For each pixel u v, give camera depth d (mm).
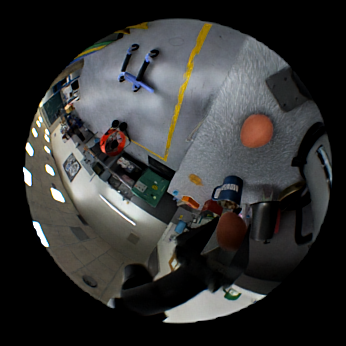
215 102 151
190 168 382
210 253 487
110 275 706
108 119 1958
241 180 272
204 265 67
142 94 1046
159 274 846
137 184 2585
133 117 1537
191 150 300
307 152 56
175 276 64
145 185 2632
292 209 174
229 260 360
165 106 1106
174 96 932
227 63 365
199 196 569
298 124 58
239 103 125
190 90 794
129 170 2882
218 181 356
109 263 1105
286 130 92
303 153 72
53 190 1137
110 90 1093
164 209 3071
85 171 2792
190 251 89
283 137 107
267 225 149
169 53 435
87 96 1376
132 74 761
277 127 105
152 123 1476
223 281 51
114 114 1682
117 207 2683
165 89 885
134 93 1064
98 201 2540
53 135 2492
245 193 323
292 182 145
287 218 199
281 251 111
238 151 213
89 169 2878
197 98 845
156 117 1333
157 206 3062
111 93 1158
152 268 1155
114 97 1235
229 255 397
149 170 2895
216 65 436
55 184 1441
